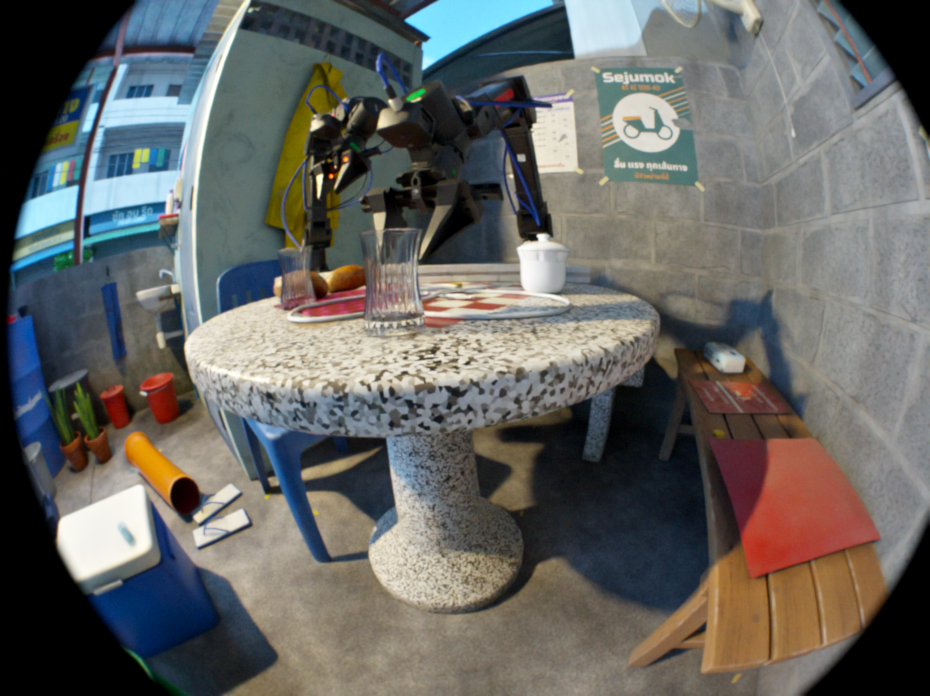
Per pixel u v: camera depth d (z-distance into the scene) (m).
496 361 0.195
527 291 0.526
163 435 0.924
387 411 0.164
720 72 0.698
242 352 0.205
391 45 1.117
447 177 0.298
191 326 0.930
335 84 0.876
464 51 1.788
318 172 0.460
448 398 0.170
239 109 0.617
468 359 0.199
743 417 0.544
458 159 0.316
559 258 0.485
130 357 0.995
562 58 2.017
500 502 0.926
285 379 0.160
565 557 0.679
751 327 0.953
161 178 4.589
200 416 1.210
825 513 0.164
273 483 0.883
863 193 0.201
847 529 0.116
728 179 0.866
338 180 0.443
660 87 0.877
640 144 1.011
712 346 0.905
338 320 0.325
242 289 0.772
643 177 1.048
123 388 0.877
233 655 0.196
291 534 0.674
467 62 1.948
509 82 0.439
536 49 1.860
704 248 0.998
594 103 1.048
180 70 3.581
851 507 0.138
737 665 0.075
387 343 0.235
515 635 0.447
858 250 0.264
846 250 0.312
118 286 0.867
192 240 0.660
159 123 3.679
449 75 2.101
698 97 0.807
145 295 0.874
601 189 1.152
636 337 0.250
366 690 0.258
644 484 0.935
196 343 0.228
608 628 0.428
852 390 0.283
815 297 0.479
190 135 0.777
